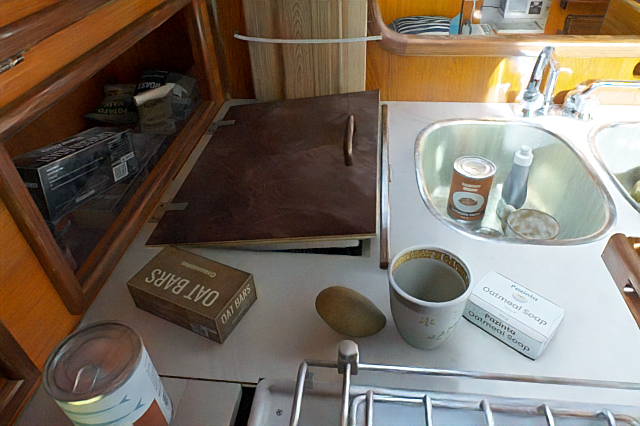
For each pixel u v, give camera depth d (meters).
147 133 0.799
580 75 0.903
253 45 0.905
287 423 0.398
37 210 0.435
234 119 0.901
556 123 0.877
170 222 0.650
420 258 0.484
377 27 0.876
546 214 0.757
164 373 0.472
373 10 0.857
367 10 0.858
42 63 0.452
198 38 0.831
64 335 0.502
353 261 0.595
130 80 1.016
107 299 0.556
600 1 2.701
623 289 0.532
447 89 0.951
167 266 0.535
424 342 0.461
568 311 0.519
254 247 0.641
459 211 0.873
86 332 0.387
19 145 0.745
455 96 0.959
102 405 0.344
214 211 0.654
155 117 0.788
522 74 0.914
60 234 0.630
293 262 0.597
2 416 0.402
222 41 0.931
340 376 0.463
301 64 0.905
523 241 0.611
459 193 0.852
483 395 0.403
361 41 0.878
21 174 0.511
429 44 0.886
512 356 0.475
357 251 0.754
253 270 0.587
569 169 0.807
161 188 0.692
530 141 0.888
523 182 0.822
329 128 0.803
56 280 0.475
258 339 0.502
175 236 0.621
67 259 0.546
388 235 0.615
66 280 0.481
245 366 0.476
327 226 0.584
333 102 0.888
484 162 0.858
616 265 0.548
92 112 0.902
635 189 0.886
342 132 0.783
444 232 0.634
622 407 0.389
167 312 0.511
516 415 0.396
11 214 0.419
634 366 0.461
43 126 0.798
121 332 0.385
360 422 0.397
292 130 0.820
